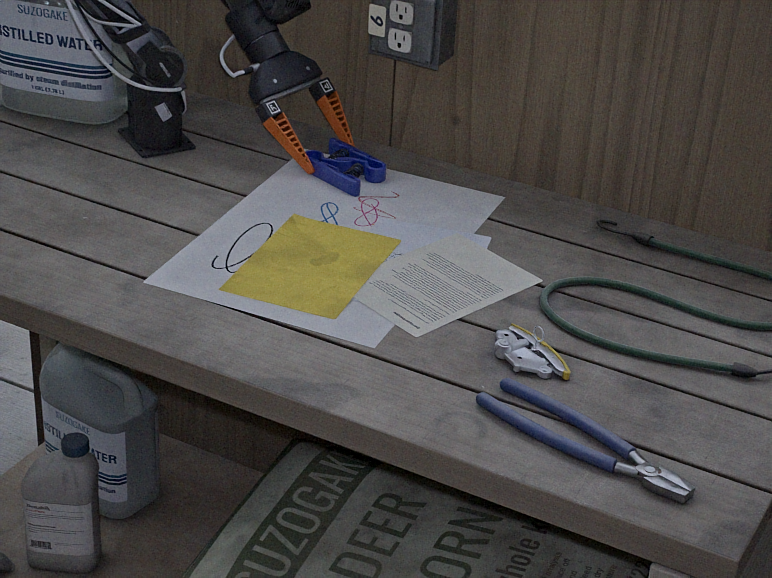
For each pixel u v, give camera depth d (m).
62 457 2.208
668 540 1.429
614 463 1.498
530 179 2.090
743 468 1.523
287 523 2.045
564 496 1.470
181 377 1.654
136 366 1.681
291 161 2.074
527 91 2.033
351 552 2.003
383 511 2.074
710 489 1.491
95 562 2.289
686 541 1.421
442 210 1.972
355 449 1.574
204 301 1.747
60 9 2.061
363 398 1.595
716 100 1.909
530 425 1.545
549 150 2.056
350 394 1.600
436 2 1.974
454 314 1.748
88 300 1.736
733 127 1.914
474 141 2.107
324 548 2.009
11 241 1.844
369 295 1.774
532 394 1.594
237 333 1.692
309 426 1.592
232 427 2.586
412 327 1.720
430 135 2.138
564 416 1.572
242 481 2.500
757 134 1.903
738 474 1.514
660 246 1.904
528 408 1.598
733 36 1.863
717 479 1.505
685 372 1.670
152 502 2.441
